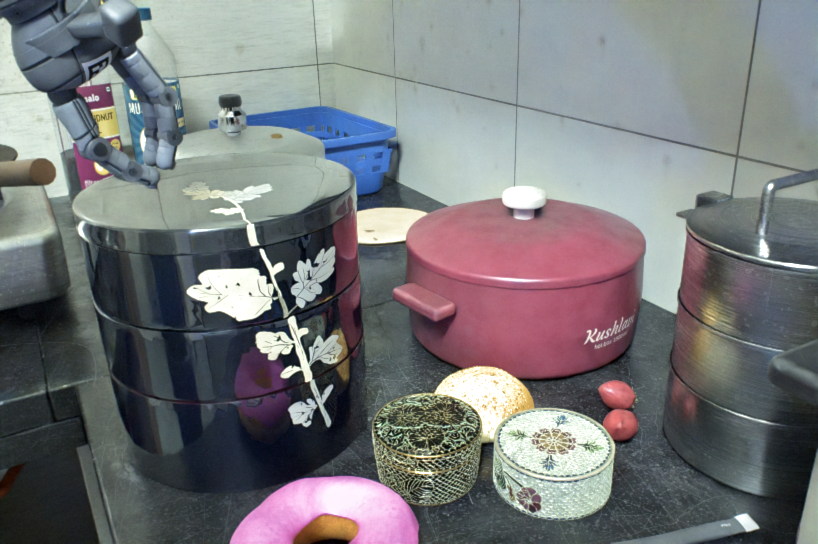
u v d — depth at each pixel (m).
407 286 0.606
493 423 0.501
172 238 0.404
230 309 0.424
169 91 0.406
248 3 1.175
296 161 0.538
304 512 0.405
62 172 1.122
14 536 1.274
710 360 0.448
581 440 0.465
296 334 0.448
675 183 0.664
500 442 0.465
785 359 0.336
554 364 0.575
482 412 0.502
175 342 0.430
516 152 0.865
